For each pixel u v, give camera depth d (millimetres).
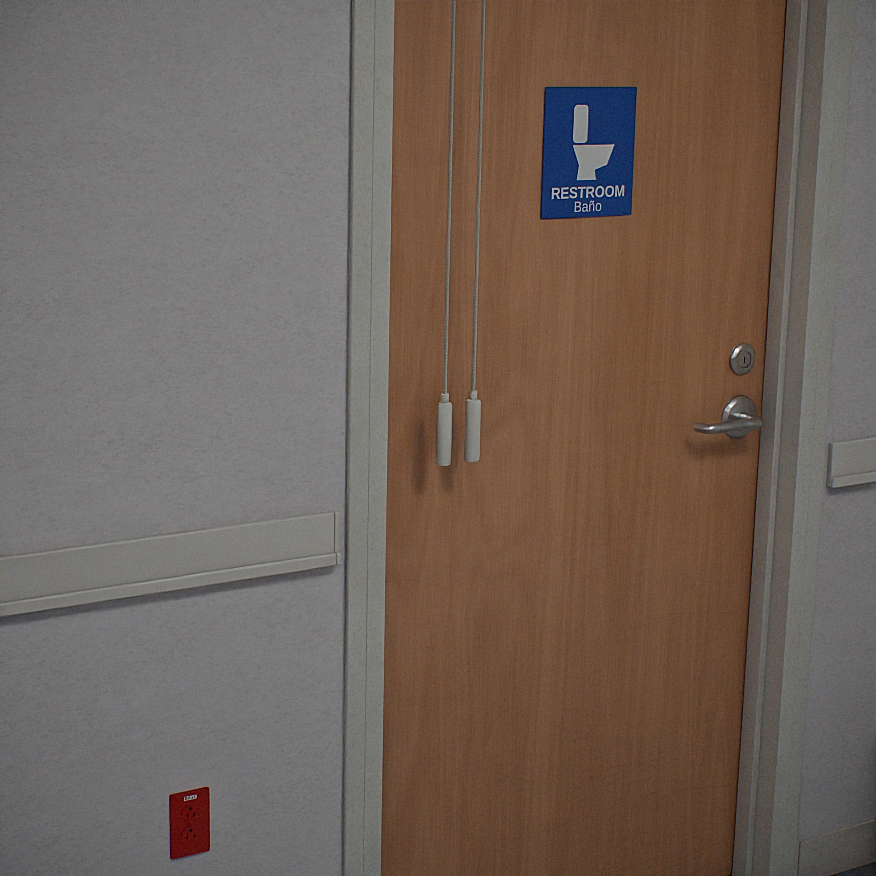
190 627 2944
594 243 3316
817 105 3413
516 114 3172
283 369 2937
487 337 3235
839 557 3691
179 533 2887
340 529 3055
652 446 3485
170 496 2878
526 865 3534
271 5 2797
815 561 3641
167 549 2878
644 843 3687
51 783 2871
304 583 3040
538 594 3413
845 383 3601
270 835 3107
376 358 3010
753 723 3725
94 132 2691
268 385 2929
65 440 2766
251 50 2795
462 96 3107
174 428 2857
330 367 2982
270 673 3041
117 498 2831
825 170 3443
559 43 3188
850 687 3787
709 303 3487
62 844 2902
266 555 2975
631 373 3422
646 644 3580
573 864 3598
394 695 3287
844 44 3404
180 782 2993
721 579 3649
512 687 3426
